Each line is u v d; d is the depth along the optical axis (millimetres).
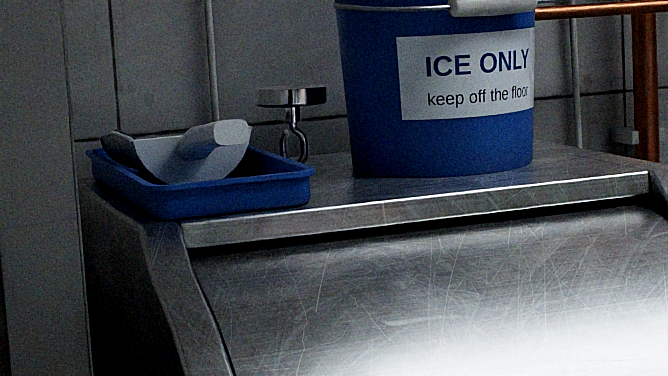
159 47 1473
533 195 1228
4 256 797
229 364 1015
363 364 1045
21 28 785
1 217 794
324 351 1048
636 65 1608
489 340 1081
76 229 809
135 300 1153
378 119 1305
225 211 1149
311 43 1528
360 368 1042
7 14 782
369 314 1083
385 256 1153
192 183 1131
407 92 1281
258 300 1083
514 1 1259
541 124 1632
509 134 1305
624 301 1134
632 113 1670
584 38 1637
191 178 1278
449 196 1201
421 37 1267
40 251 803
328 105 1542
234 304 1076
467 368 1060
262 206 1158
